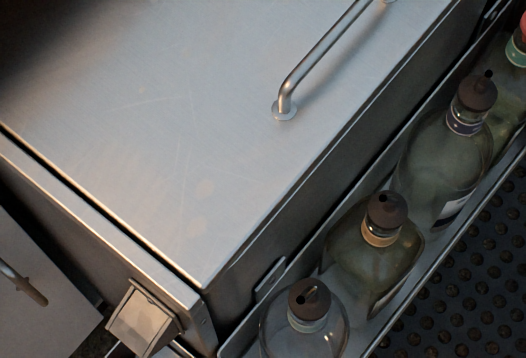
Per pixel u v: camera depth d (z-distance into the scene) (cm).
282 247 74.4
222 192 62.1
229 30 66.6
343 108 64.4
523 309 139.2
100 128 63.9
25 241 88.8
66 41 66.4
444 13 67.9
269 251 70.6
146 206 61.8
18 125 64.0
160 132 63.8
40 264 95.9
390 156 88.5
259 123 64.0
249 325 82.1
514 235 143.5
